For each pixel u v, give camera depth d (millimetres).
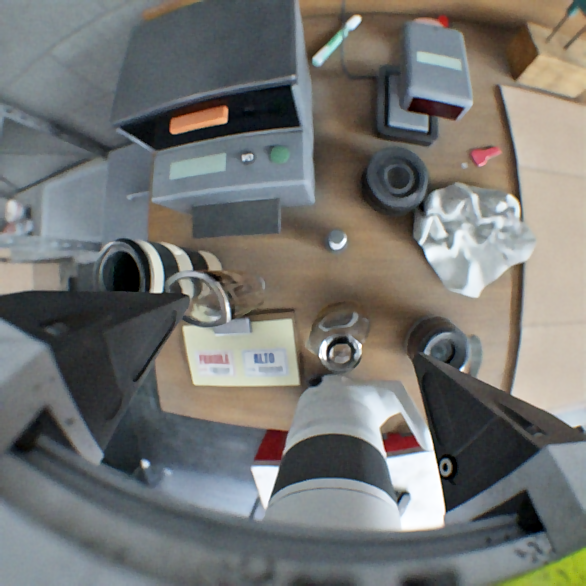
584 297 270
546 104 258
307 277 353
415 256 327
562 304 280
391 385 269
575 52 185
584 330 272
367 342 345
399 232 329
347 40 315
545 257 283
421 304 330
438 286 324
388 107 295
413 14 286
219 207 309
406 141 306
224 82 172
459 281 311
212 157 260
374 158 285
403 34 178
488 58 276
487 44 273
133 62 186
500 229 291
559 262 278
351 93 323
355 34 312
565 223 271
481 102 289
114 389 52
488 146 295
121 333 52
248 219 303
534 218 283
